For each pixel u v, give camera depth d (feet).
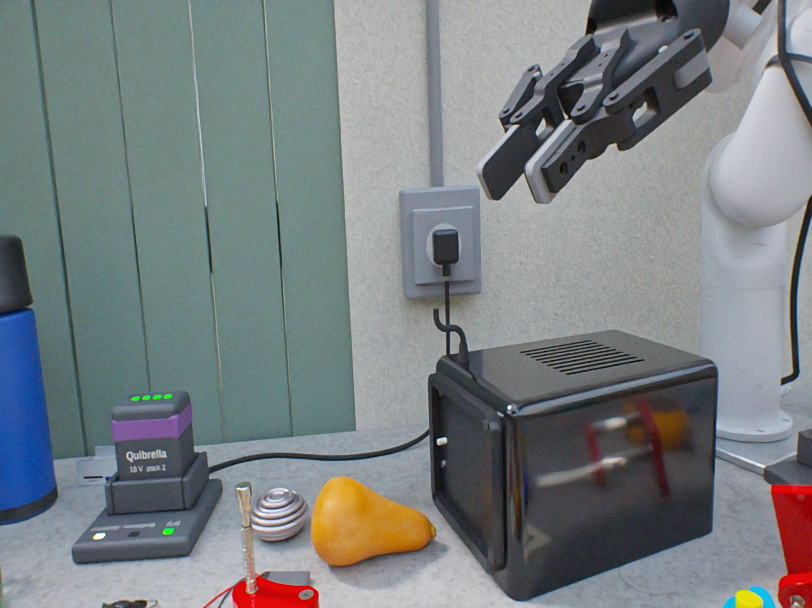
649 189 2.798
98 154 2.578
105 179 2.595
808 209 2.145
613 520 1.684
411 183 2.688
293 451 2.619
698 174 2.811
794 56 1.966
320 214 2.691
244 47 2.576
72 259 2.628
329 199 2.686
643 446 1.694
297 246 2.701
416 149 2.670
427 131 2.663
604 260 2.824
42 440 2.218
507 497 1.575
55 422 2.705
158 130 2.576
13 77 2.493
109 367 2.707
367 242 2.705
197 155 2.606
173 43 2.534
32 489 2.182
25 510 2.168
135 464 2.042
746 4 1.265
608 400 1.626
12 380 2.110
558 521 1.609
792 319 2.361
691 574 1.669
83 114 2.551
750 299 2.321
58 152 2.562
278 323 2.753
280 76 2.594
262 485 2.330
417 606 1.608
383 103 2.629
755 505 1.987
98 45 2.519
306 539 1.950
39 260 2.602
